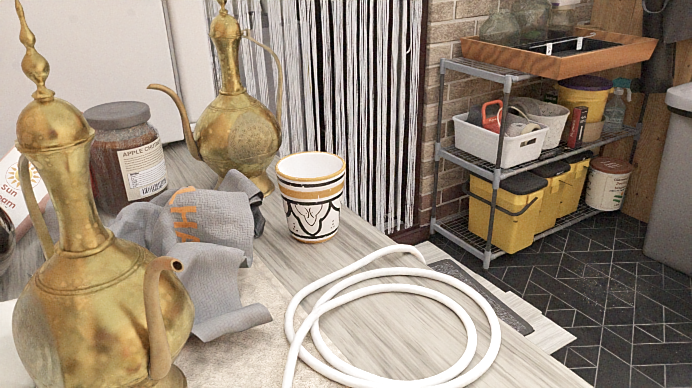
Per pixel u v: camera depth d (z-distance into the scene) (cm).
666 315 184.7
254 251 59.0
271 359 43.4
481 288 198.4
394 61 190.3
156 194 67.3
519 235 203.9
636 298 193.4
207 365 42.9
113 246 33.7
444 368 42.8
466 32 203.5
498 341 44.4
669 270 208.9
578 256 218.8
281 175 56.2
